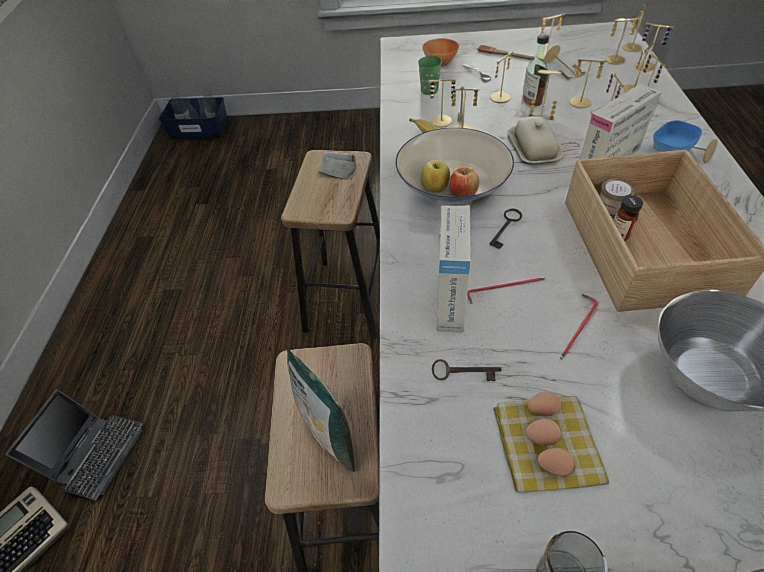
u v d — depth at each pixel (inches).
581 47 73.24
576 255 47.02
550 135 55.50
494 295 44.49
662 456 34.58
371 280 83.88
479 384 38.89
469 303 44.08
